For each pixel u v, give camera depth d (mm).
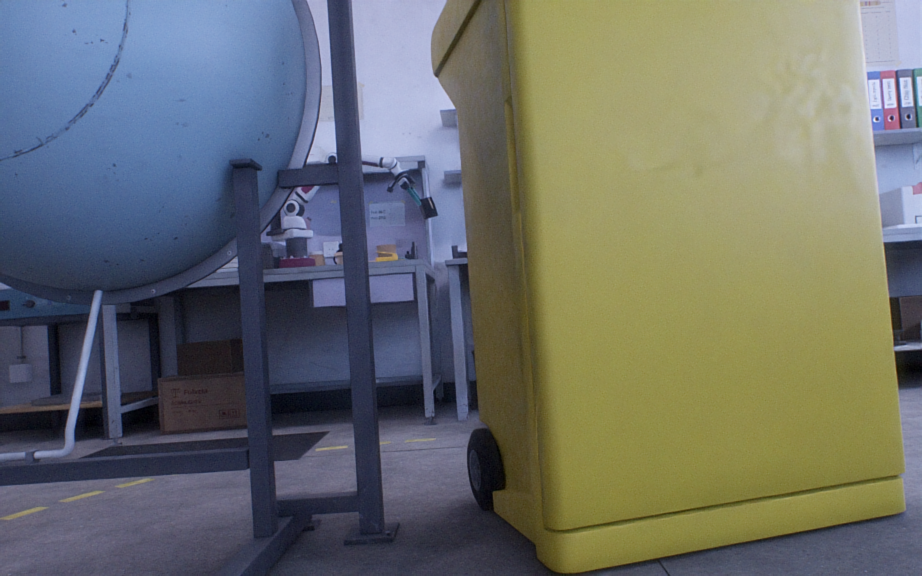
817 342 1390
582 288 1253
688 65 1346
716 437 1311
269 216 1599
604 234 1272
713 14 1370
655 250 1300
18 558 1549
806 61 1427
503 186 1417
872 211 1450
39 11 1146
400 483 2017
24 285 1602
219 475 2303
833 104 1439
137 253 1427
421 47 3914
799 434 1363
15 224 1290
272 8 1463
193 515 1816
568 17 1280
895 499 1419
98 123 1219
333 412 3758
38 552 1583
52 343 3829
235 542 1559
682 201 1323
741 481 1320
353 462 2368
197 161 1351
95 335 3893
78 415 3870
